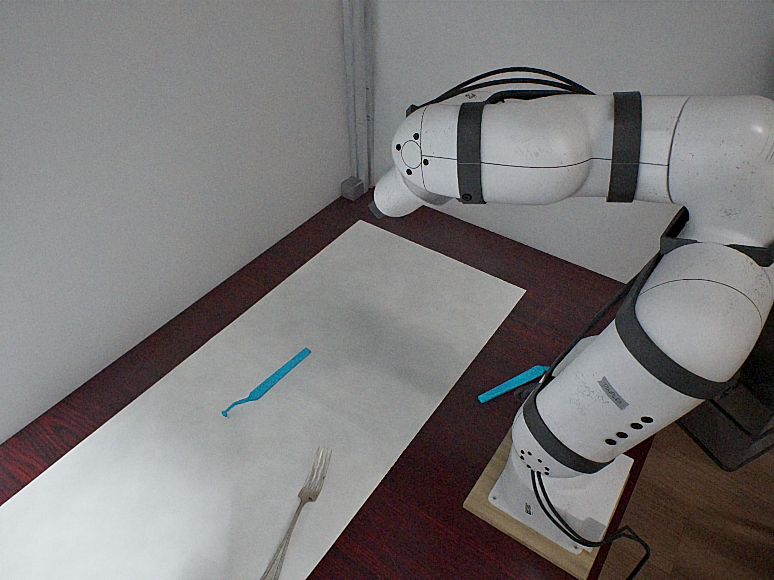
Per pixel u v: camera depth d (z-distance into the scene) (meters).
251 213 1.066
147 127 0.809
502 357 0.943
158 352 0.943
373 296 1.048
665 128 0.387
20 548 0.701
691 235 0.412
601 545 0.675
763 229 0.384
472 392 0.889
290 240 1.171
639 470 0.792
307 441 0.820
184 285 0.994
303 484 0.770
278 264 1.114
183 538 0.714
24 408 0.820
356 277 1.086
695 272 0.368
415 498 0.758
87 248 0.805
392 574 0.686
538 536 0.710
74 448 0.807
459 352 0.949
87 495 0.754
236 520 0.732
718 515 1.584
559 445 0.468
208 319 1.001
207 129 0.901
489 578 0.683
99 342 0.887
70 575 0.678
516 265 1.119
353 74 1.133
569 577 0.685
